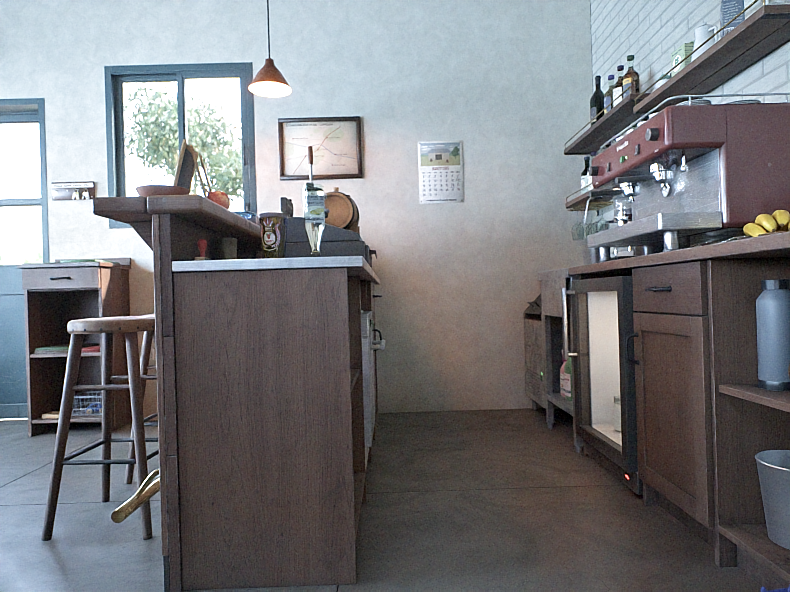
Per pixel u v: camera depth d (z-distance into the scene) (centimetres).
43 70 373.2
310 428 151.7
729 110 174.0
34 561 171.3
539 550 168.6
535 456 265.4
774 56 199.9
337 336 151.8
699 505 160.5
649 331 190.3
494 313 375.7
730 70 216.5
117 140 378.1
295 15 374.7
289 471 151.6
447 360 375.3
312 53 374.8
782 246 119.9
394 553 169.5
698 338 158.4
